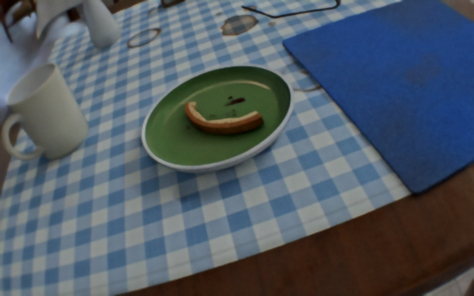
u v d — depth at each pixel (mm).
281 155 356
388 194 293
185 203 343
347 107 373
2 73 3115
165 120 426
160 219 337
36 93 384
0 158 495
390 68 400
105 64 604
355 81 399
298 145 359
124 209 357
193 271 289
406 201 283
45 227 365
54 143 426
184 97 448
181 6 700
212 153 368
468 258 229
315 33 492
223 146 372
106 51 644
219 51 528
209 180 356
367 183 307
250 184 340
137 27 684
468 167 286
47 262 329
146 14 722
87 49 681
